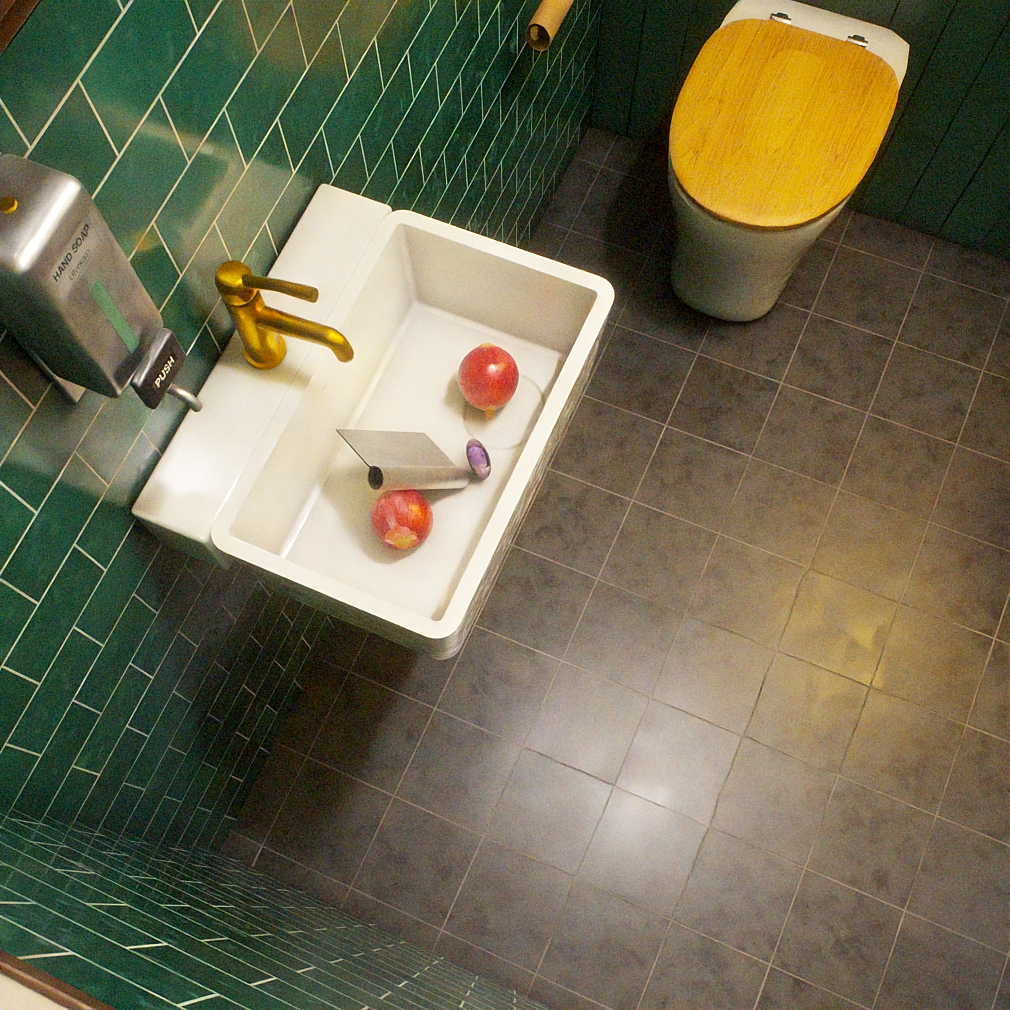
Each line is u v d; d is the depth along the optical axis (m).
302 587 0.986
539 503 1.900
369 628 1.072
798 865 1.689
